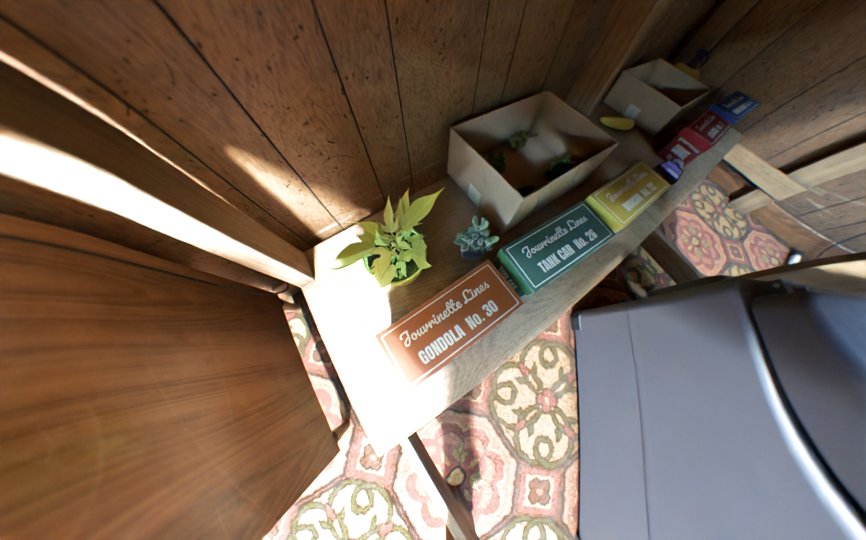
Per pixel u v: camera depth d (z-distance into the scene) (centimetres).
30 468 12.6
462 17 29.4
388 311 43.1
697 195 84.5
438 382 38.2
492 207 47.5
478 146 55.1
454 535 30.2
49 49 14.1
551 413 53.8
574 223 39.4
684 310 31.0
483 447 50.9
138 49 15.8
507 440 51.5
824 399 16.7
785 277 34.5
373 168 45.7
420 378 29.3
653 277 68.9
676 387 30.1
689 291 31.0
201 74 19.5
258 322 43.6
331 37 23.6
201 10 16.2
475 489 47.3
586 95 51.8
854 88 53.8
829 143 59.1
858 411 15.6
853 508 15.9
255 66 21.8
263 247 32.1
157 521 15.3
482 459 49.9
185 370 24.8
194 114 21.7
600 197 42.0
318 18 21.5
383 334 31.6
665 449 29.4
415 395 37.3
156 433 18.5
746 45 62.0
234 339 35.3
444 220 51.6
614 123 65.0
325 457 38.3
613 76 45.2
